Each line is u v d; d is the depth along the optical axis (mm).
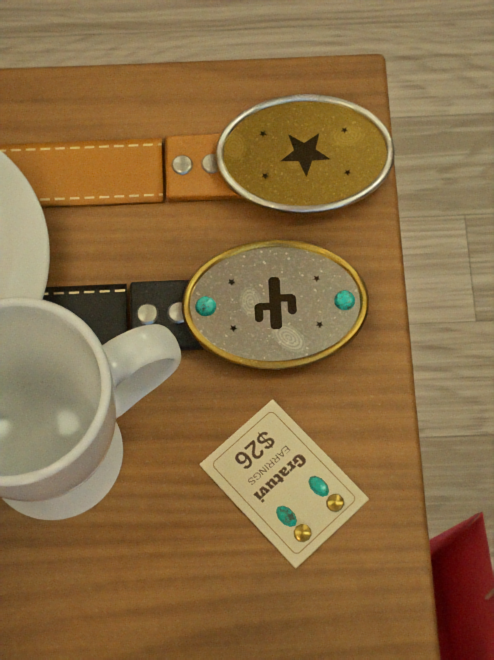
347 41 1732
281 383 625
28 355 568
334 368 628
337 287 627
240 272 630
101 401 503
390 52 1725
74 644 583
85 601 590
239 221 656
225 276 629
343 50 1727
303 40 1733
